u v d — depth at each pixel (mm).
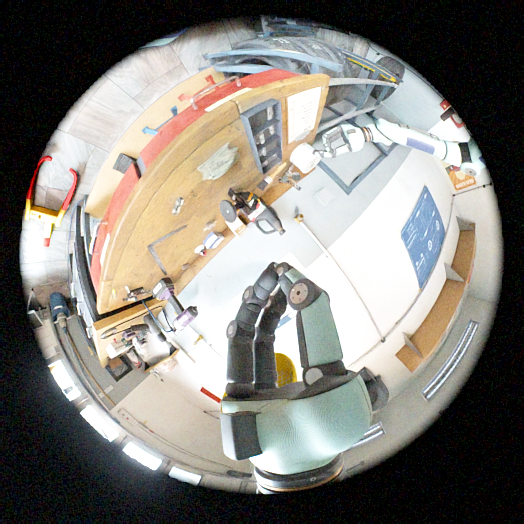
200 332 779
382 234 618
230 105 150
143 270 382
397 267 608
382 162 577
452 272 389
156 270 465
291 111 231
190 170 245
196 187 309
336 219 654
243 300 134
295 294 98
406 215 577
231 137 234
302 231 679
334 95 326
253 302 128
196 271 733
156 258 407
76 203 252
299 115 258
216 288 746
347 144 287
